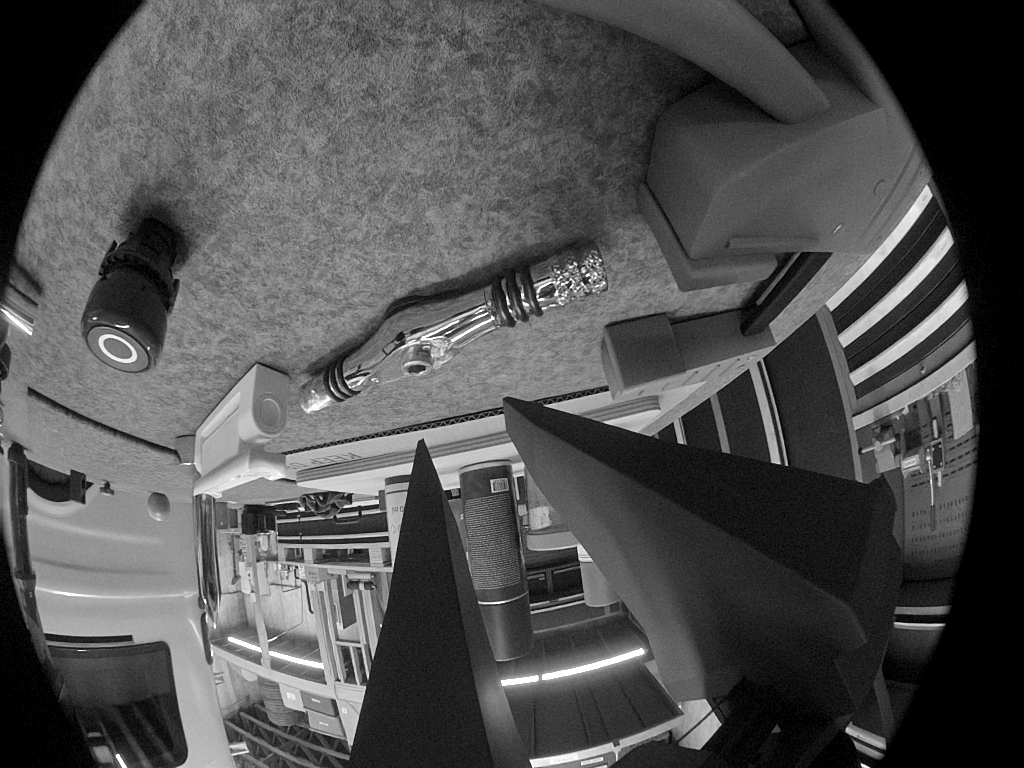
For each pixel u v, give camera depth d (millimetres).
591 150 59
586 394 225
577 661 2922
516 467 434
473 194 69
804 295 115
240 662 2862
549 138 56
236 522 3830
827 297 112
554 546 266
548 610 3342
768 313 104
